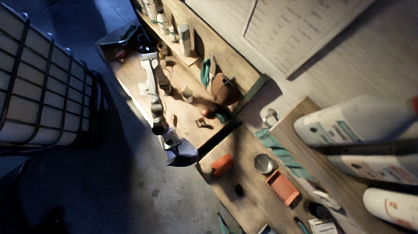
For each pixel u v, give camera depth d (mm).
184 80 1089
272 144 655
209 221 1573
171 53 1156
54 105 1280
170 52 1159
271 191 865
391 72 252
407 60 228
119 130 1841
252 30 428
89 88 1772
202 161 908
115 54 1147
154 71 623
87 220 1557
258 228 810
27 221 1541
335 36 286
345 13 247
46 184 1650
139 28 1204
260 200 850
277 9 333
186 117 1008
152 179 1685
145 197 1631
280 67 433
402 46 223
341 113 262
